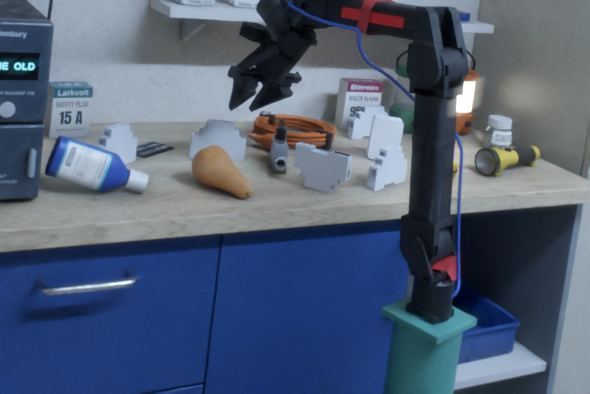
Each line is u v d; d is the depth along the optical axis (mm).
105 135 1413
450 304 1244
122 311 1255
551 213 1782
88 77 1662
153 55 1719
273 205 1347
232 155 1549
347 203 1400
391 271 1489
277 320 1390
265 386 1399
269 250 1361
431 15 1218
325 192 1440
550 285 1773
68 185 1321
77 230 1176
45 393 1217
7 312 1173
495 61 2039
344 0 1338
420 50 1223
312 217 1361
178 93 1758
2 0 1341
